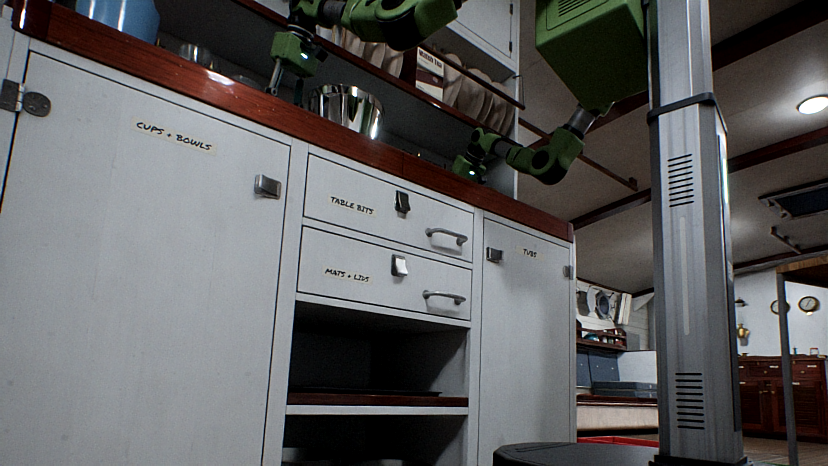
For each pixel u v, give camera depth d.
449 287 1.154
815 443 4.637
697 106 0.827
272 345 0.867
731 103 2.592
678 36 0.879
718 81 2.419
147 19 0.904
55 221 0.679
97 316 0.701
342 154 0.991
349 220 0.991
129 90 0.754
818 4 1.876
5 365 0.632
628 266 5.334
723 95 2.527
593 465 0.765
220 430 0.794
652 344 6.496
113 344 0.710
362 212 1.013
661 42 0.899
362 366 1.532
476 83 1.675
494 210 1.277
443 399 1.109
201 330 0.789
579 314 5.535
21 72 0.670
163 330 0.754
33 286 0.657
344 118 1.141
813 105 2.529
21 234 0.654
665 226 0.833
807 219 4.151
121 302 0.721
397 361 1.438
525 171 1.407
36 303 0.658
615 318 6.033
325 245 0.950
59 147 0.690
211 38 1.261
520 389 1.285
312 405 0.903
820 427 4.636
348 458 1.471
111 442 0.698
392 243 1.056
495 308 1.251
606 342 5.588
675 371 0.790
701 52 0.864
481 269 1.231
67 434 0.666
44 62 0.688
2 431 0.624
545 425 1.338
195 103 0.816
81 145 0.707
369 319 1.113
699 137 0.818
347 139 1.000
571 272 1.476
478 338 1.201
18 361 0.640
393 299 1.044
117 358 0.712
